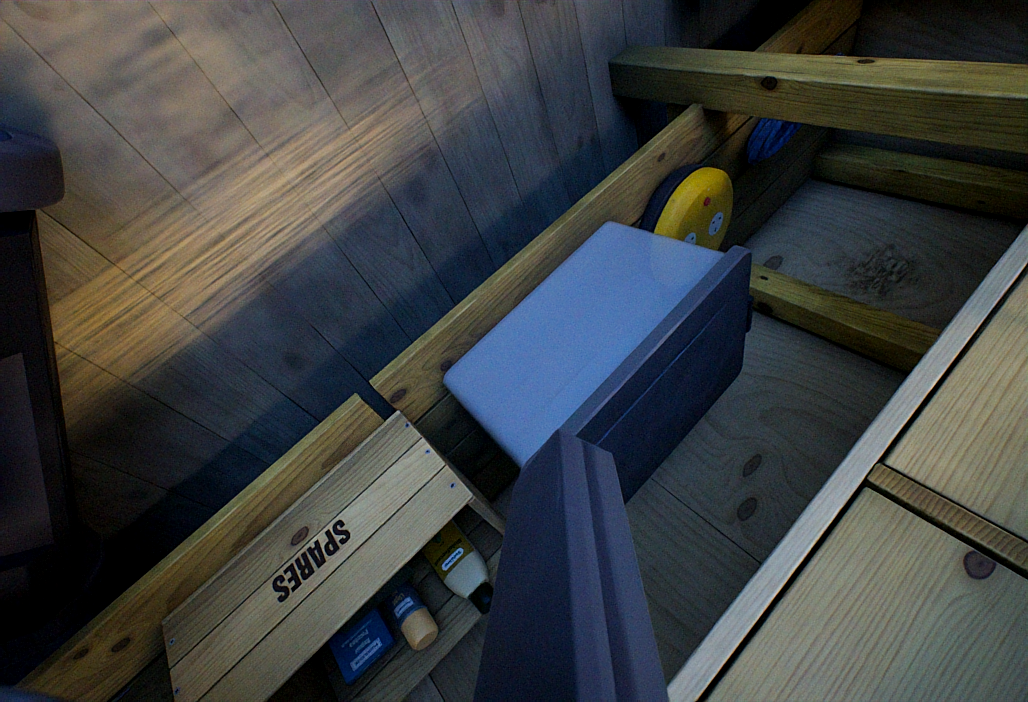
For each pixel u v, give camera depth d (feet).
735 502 2.856
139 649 2.015
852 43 3.534
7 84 1.497
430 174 2.597
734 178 3.365
